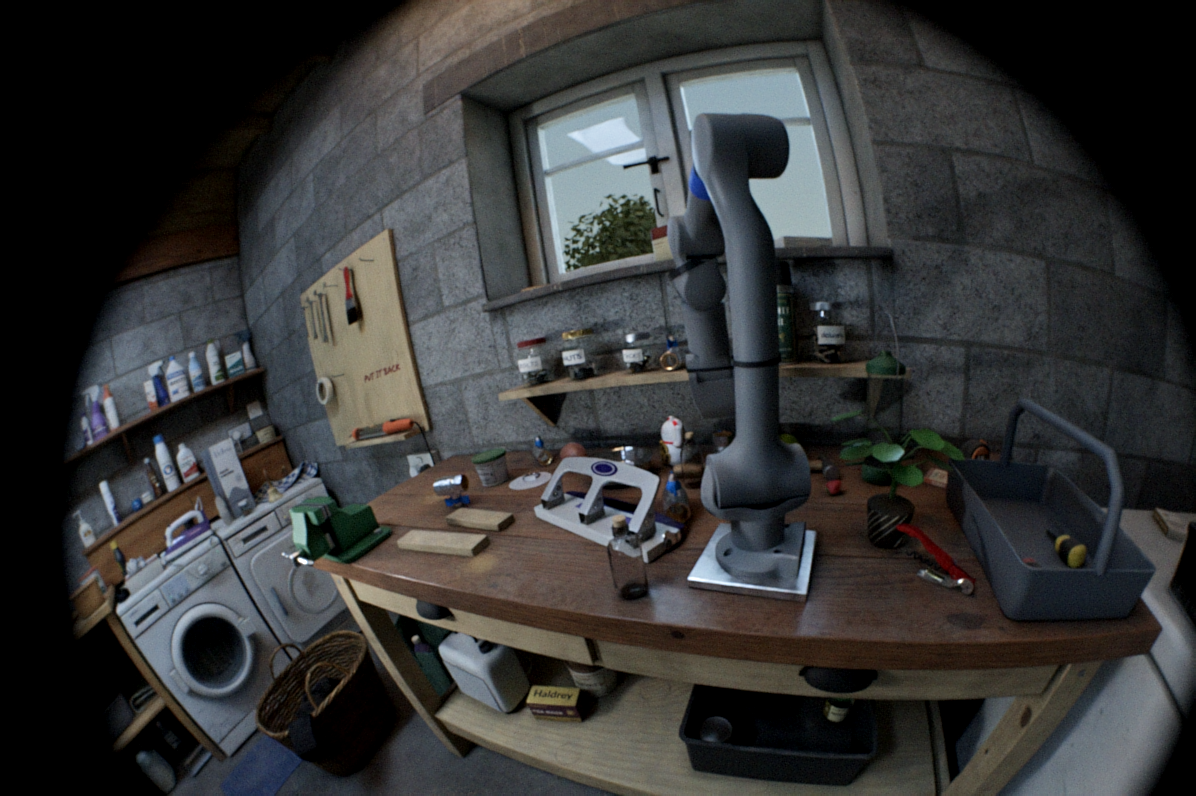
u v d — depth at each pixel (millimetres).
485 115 778
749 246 294
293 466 1793
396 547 687
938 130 431
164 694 757
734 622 412
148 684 756
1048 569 267
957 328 639
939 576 402
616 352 937
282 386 1513
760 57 597
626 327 897
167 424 1079
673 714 998
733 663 498
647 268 787
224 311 1268
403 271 1003
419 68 614
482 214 890
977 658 314
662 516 612
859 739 745
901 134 473
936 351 682
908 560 447
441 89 654
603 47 584
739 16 450
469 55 579
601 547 592
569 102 814
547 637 604
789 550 443
